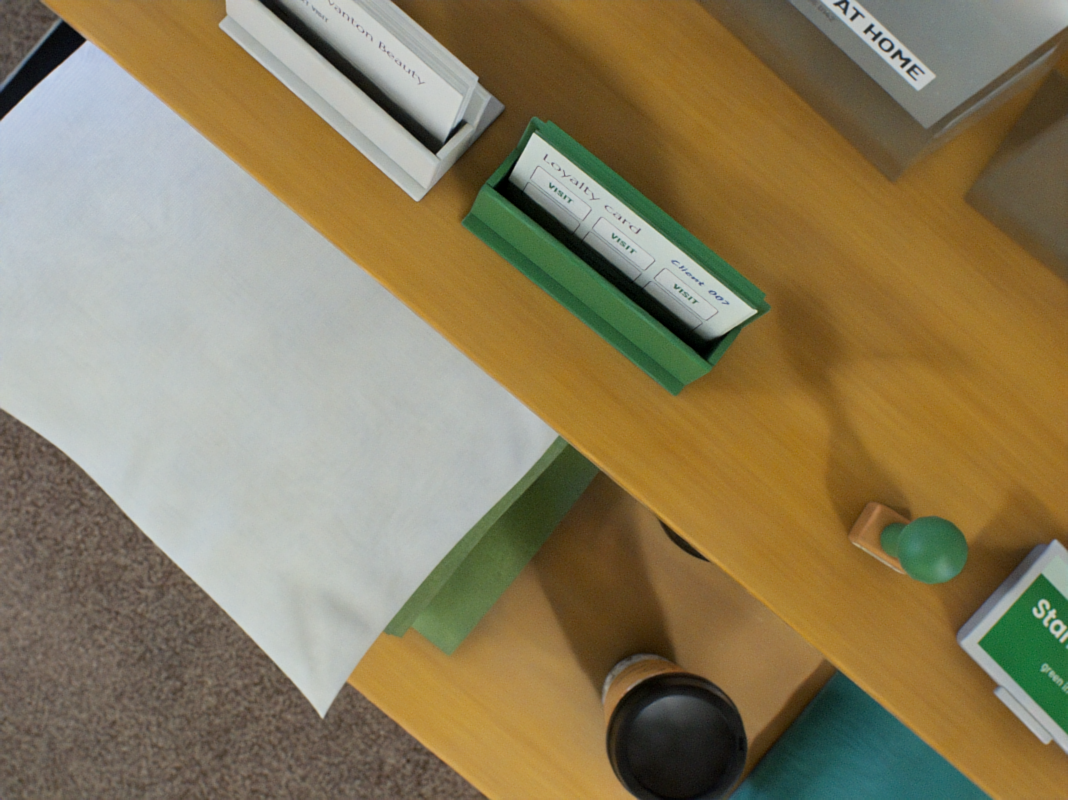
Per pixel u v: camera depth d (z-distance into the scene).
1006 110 0.443
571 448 0.919
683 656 0.932
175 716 1.456
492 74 0.443
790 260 0.441
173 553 0.722
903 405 0.439
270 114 0.443
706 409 0.439
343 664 0.740
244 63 0.443
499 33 0.444
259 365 0.677
